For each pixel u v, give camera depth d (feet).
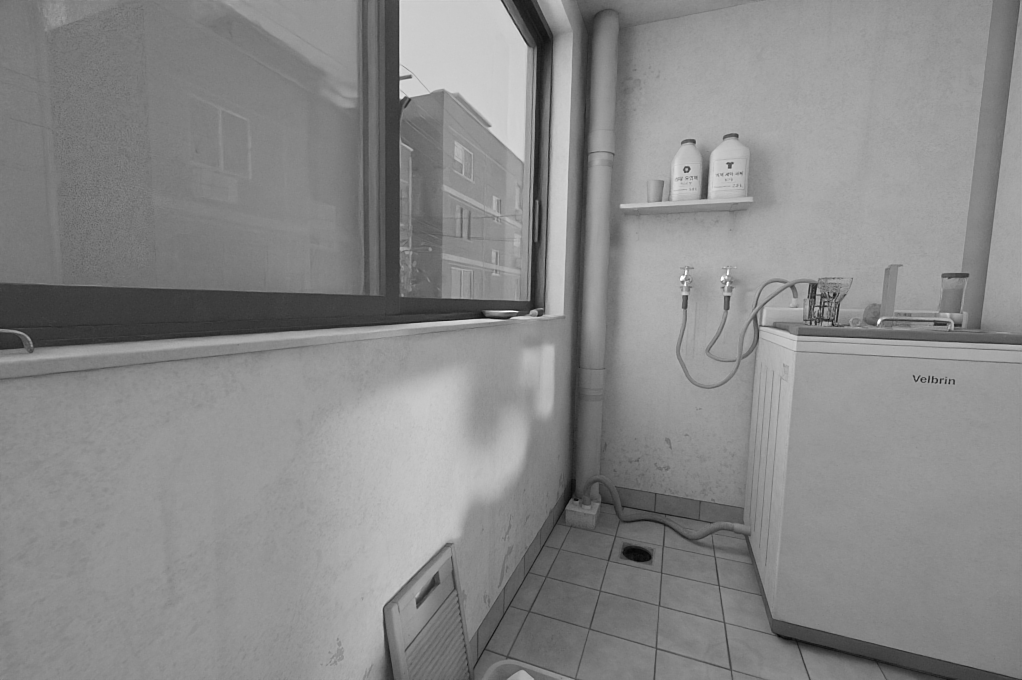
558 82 6.139
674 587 5.221
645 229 6.806
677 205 6.111
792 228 6.108
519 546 5.063
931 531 3.854
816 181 5.966
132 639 1.403
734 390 6.531
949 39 5.369
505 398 4.384
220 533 1.661
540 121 6.200
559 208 6.272
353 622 2.406
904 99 5.566
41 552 1.187
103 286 1.524
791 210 6.096
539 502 5.748
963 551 3.785
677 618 4.700
